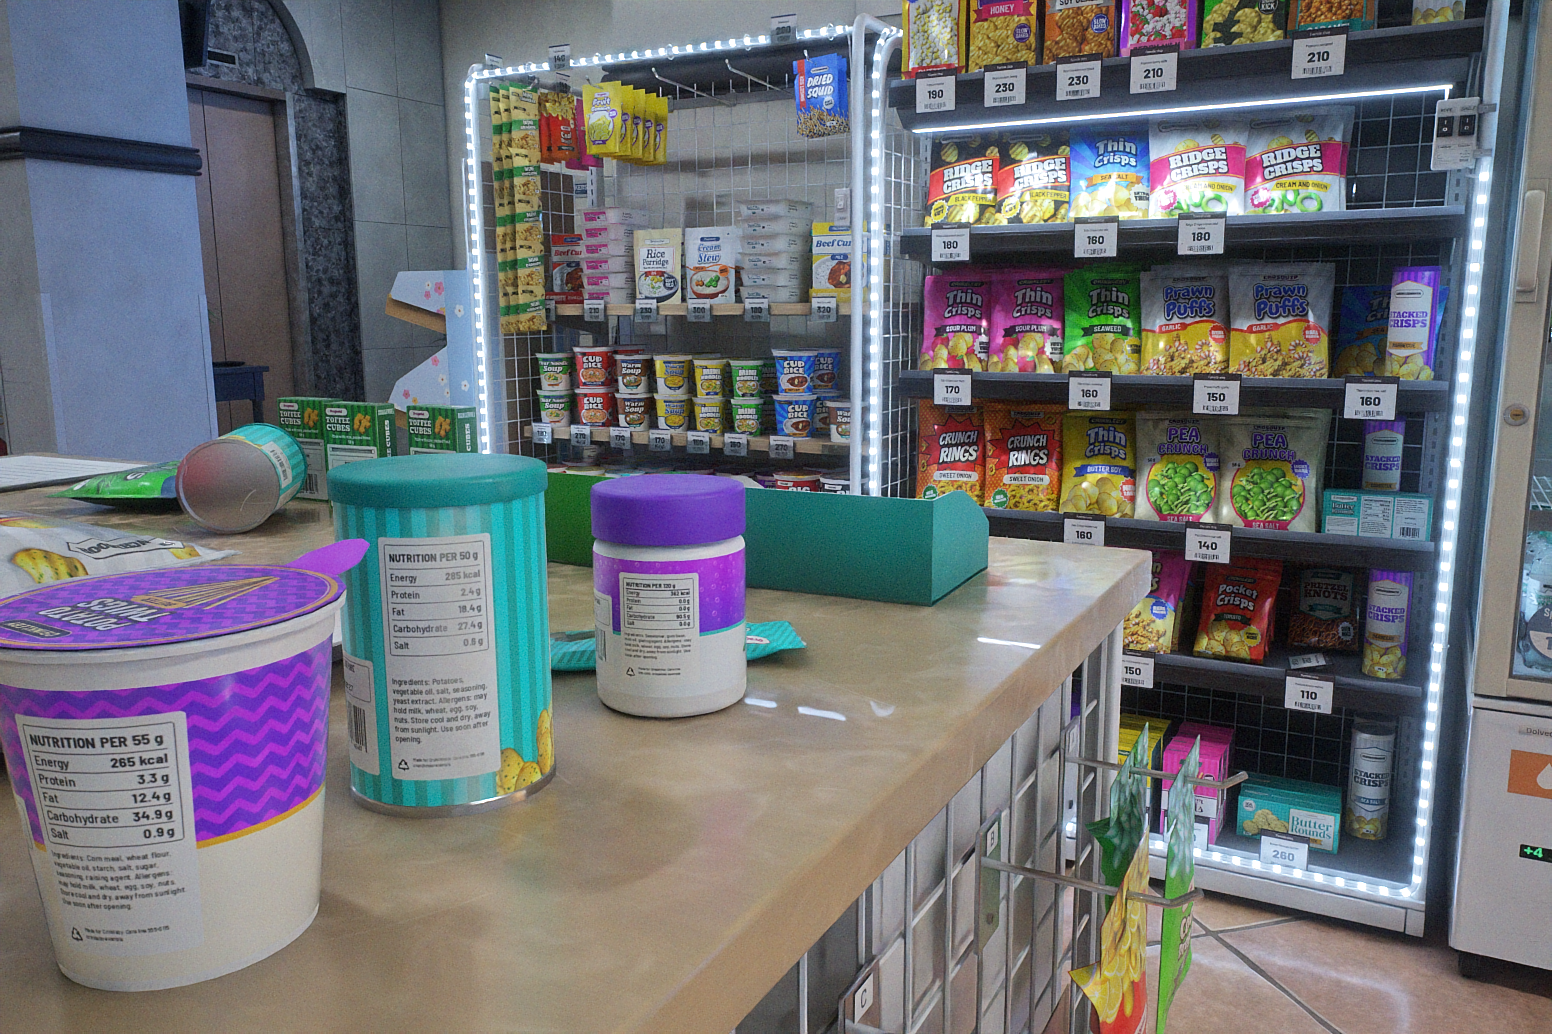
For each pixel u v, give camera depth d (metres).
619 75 3.086
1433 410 1.933
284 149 7.137
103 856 0.283
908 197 2.788
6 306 4.573
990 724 0.509
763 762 0.436
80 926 0.290
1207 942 2.015
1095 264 2.440
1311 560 2.053
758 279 2.540
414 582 0.377
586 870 0.353
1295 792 2.240
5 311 4.581
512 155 2.655
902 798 0.422
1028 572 0.741
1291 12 1.914
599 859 0.360
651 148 2.766
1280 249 2.316
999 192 2.283
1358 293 2.239
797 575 0.692
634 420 2.749
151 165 4.794
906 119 2.228
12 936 0.320
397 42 7.670
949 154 2.350
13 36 4.317
